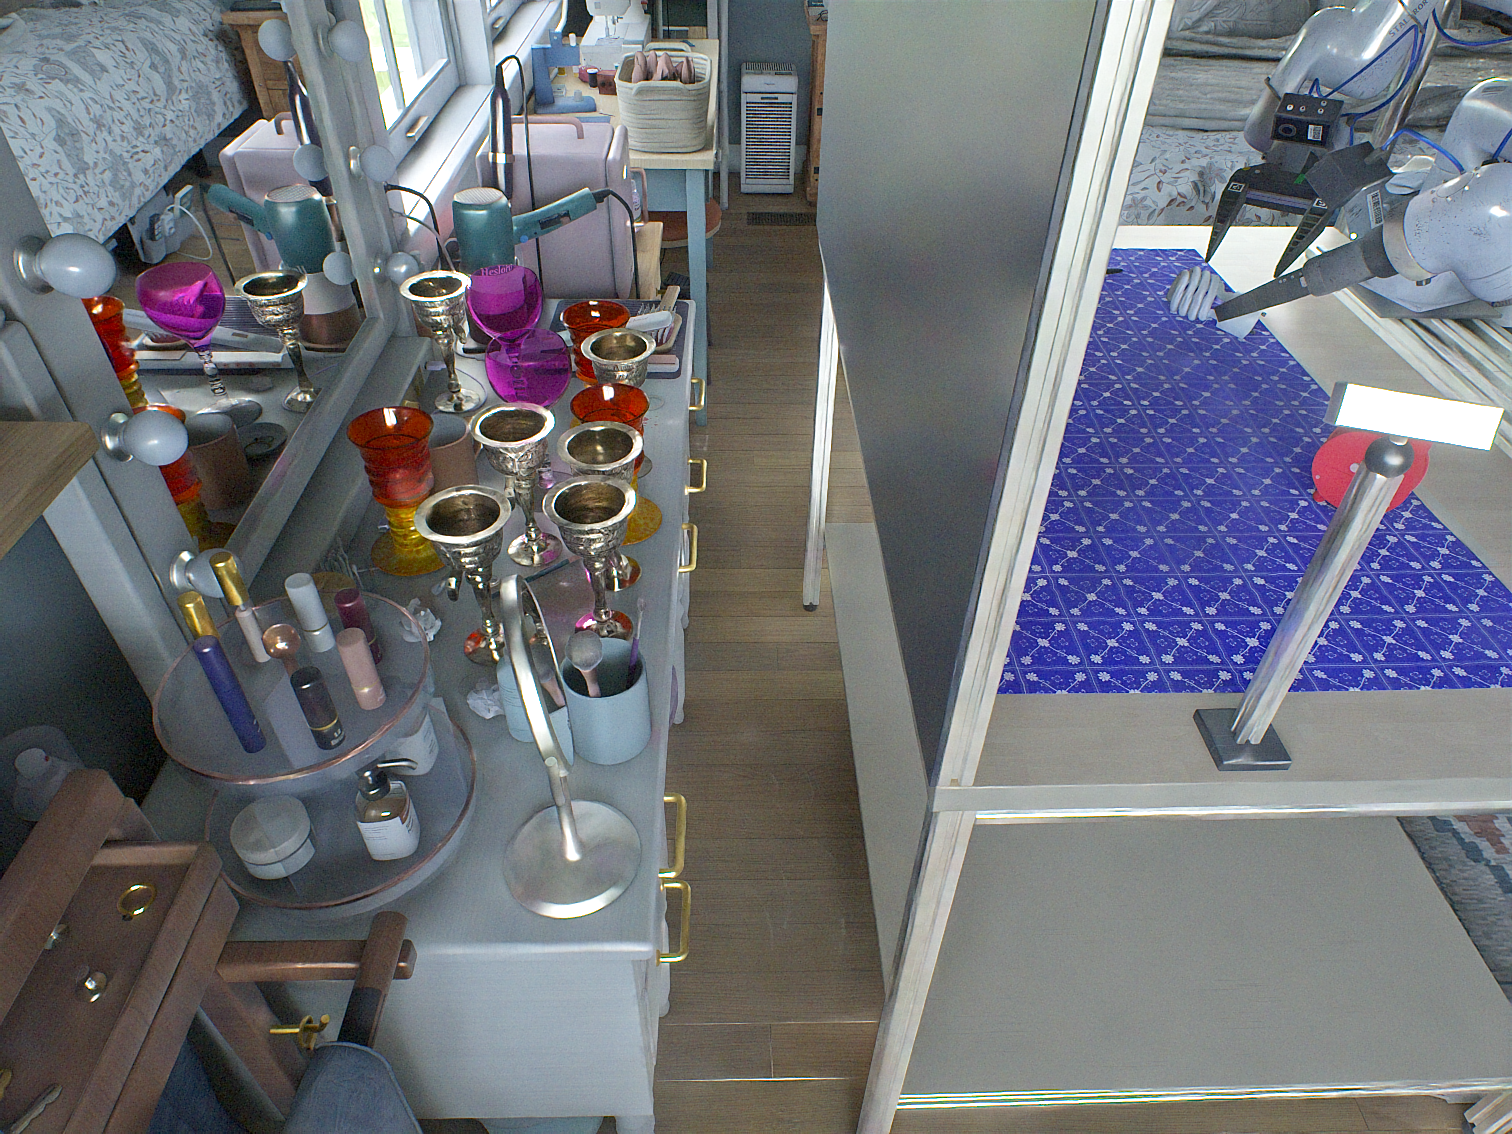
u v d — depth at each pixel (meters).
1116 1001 1.320
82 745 0.854
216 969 0.721
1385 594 0.982
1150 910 1.424
